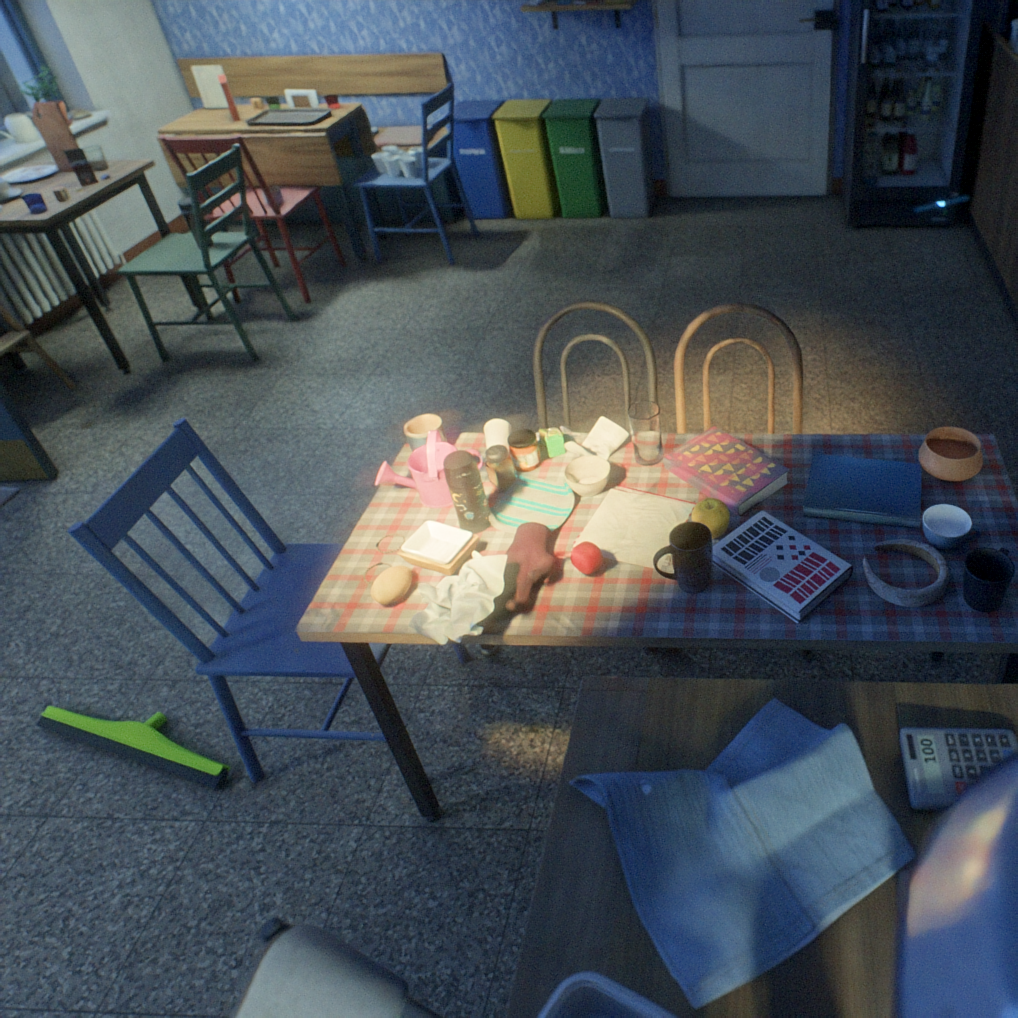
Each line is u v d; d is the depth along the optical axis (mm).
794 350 2299
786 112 4934
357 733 1986
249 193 4256
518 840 1965
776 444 1950
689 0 4602
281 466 3151
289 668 1831
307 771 2125
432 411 3419
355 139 4533
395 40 4829
